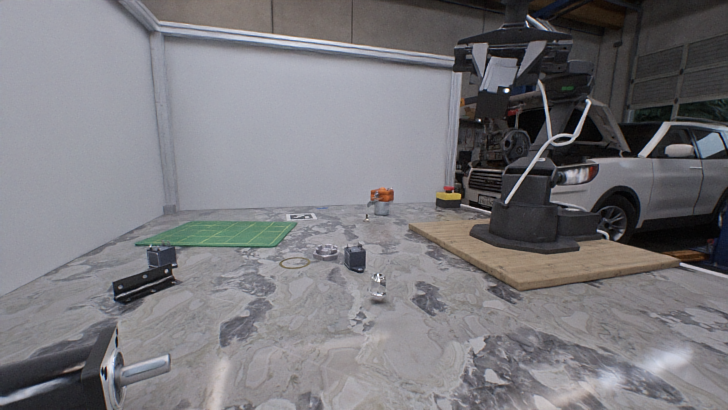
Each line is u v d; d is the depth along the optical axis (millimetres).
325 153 1040
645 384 233
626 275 460
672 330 309
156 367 203
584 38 7295
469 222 765
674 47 6028
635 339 294
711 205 3784
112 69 625
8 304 341
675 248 3519
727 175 3772
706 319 331
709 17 5533
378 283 356
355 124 1052
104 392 172
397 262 506
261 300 365
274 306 351
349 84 1020
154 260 457
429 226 714
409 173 1147
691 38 5802
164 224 751
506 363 258
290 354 266
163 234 646
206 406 209
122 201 651
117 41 647
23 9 402
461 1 6114
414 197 1172
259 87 941
